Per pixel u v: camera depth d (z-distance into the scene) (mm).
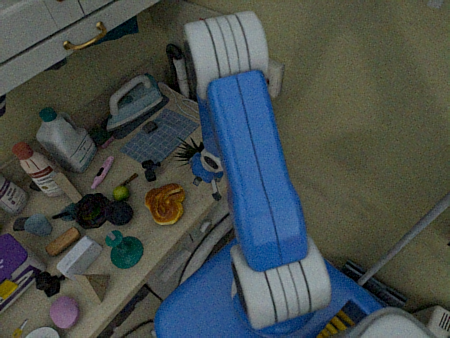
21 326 844
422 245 1098
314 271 379
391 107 808
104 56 1161
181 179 1091
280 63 949
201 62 348
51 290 886
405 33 665
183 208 1010
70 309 831
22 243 988
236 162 364
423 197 944
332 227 1425
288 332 429
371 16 686
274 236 367
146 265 922
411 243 1131
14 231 1014
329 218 1389
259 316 373
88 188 1094
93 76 1167
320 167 1179
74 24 697
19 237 1000
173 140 1198
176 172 1110
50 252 926
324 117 988
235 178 366
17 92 978
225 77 359
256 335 482
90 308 861
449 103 704
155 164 1091
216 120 366
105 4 727
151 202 994
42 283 844
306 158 1198
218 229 1246
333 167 1128
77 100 1166
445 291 1192
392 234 1168
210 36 348
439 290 1213
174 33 1182
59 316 819
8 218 1044
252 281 374
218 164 697
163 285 1140
